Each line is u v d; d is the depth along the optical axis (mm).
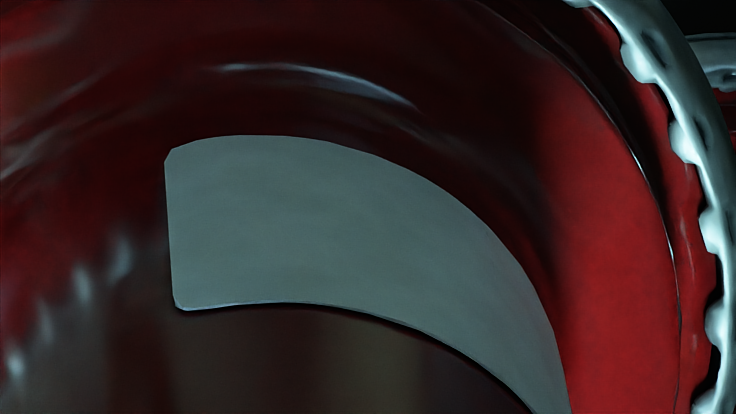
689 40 248
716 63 245
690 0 280
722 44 246
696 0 281
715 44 246
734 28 285
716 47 246
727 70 245
